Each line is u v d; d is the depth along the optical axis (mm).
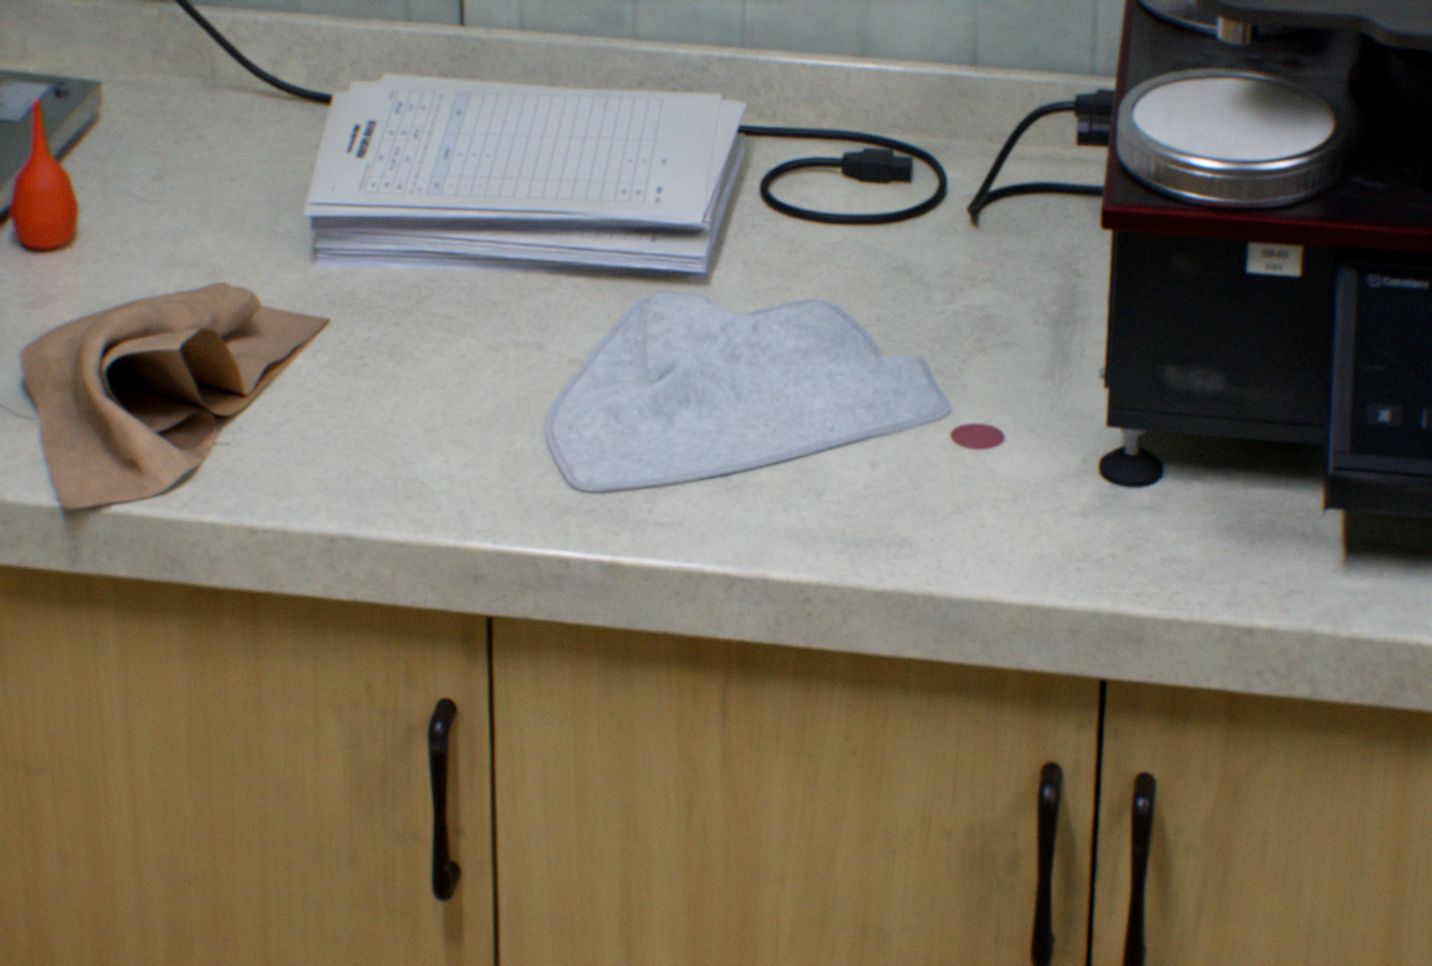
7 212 2782
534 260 2703
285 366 2568
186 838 2518
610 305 2656
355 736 2463
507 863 2481
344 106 2829
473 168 2733
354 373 2562
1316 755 2344
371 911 2515
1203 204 2340
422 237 2697
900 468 2451
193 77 3006
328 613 2430
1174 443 2484
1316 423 2397
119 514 2398
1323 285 2360
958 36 2897
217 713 2475
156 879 2535
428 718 2448
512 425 2498
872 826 2421
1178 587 2321
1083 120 2603
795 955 2469
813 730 2401
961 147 2900
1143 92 2426
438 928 2510
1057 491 2426
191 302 2542
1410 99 2333
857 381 2527
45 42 3017
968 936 2440
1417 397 2306
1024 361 2586
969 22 2891
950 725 2382
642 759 2431
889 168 2833
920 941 2448
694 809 2439
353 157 2748
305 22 2971
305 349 2592
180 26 2991
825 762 2408
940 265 2717
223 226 2764
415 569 2375
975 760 2388
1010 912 2428
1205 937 2409
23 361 2515
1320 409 2393
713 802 2435
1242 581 2328
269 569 2394
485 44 2951
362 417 2506
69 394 2477
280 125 2925
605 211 2673
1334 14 2319
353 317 2636
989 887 2423
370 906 2513
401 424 2498
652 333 2584
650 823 2449
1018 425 2504
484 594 2374
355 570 2383
